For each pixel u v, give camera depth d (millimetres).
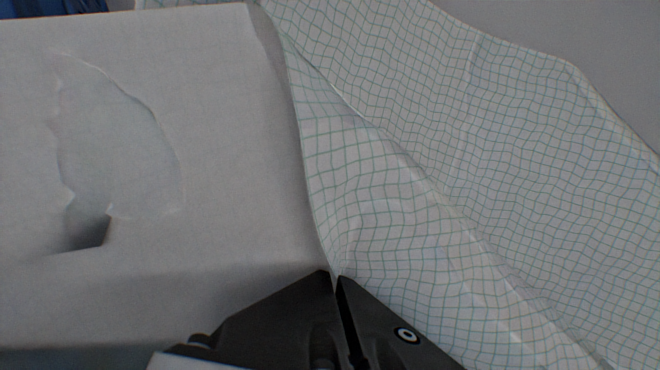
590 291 203
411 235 129
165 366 69
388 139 124
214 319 130
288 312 102
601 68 233
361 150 116
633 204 186
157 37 98
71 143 88
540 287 209
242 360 77
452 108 201
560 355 144
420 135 197
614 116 192
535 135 199
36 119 84
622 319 201
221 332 86
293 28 151
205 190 118
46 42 83
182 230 115
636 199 185
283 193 138
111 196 97
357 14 167
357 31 170
